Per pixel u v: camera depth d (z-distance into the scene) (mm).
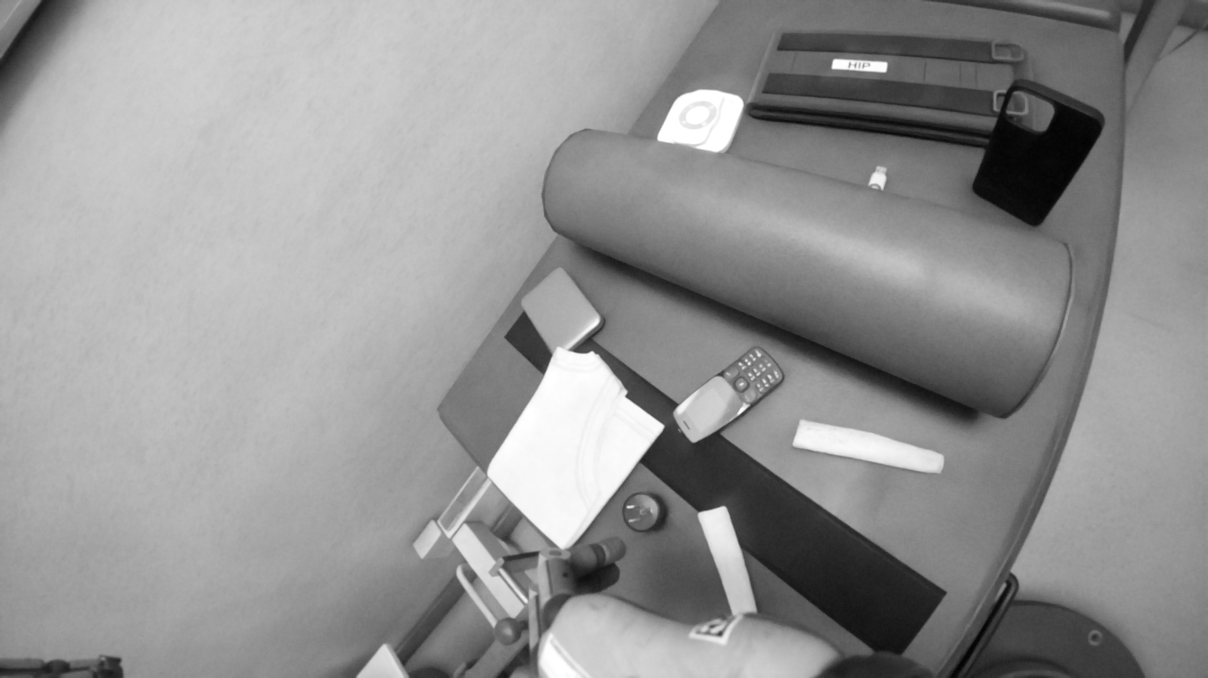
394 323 622
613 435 449
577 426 474
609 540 221
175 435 434
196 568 489
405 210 575
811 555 301
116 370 369
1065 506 491
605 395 474
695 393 420
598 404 473
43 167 276
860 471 318
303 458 579
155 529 434
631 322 517
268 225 456
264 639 616
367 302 580
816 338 331
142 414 400
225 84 376
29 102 253
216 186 402
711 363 443
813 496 328
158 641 458
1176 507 354
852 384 358
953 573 235
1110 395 519
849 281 286
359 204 527
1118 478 449
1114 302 577
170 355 411
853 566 278
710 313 472
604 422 459
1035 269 207
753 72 609
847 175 458
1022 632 410
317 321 536
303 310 518
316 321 535
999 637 429
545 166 719
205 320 432
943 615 223
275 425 533
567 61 672
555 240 651
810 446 341
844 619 259
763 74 554
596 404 474
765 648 94
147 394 400
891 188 421
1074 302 269
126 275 358
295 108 435
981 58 386
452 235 641
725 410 396
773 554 317
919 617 230
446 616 1012
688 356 460
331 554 674
